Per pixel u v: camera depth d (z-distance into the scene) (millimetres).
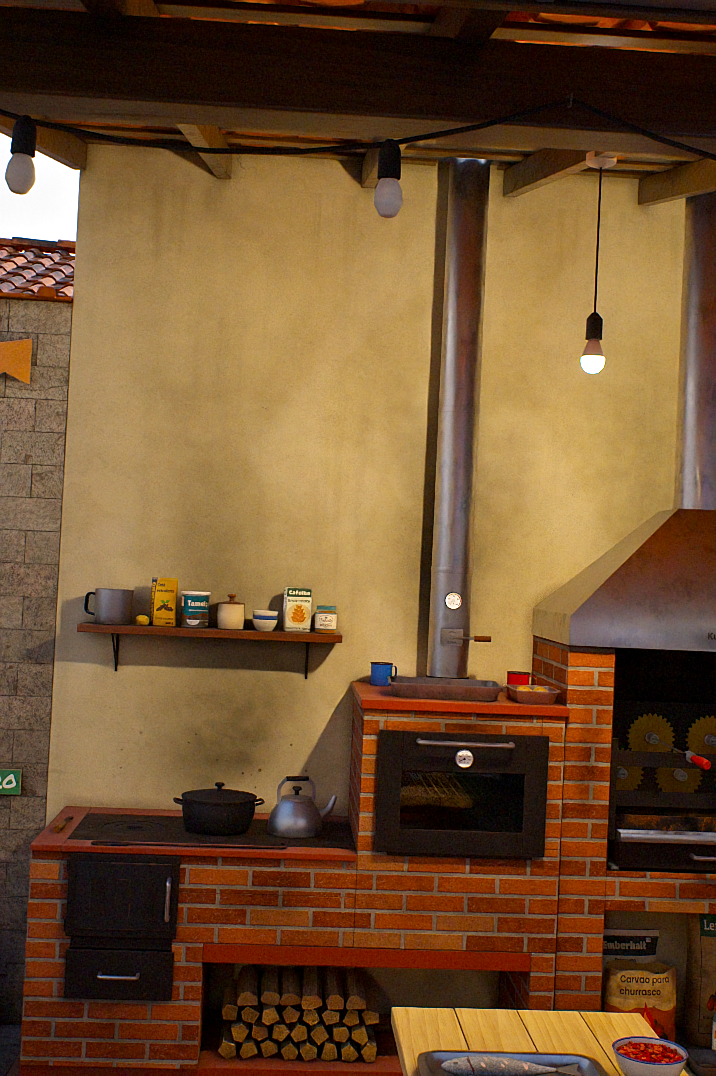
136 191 4840
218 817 4348
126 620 4667
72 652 4786
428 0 1606
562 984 4240
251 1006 4272
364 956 4185
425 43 1946
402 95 1942
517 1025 2787
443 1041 2674
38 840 4176
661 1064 2436
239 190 4862
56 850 4122
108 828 4411
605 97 1960
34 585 4783
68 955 4119
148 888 4129
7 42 1910
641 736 4763
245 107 1932
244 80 1929
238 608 4686
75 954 4121
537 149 4159
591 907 4252
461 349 4681
